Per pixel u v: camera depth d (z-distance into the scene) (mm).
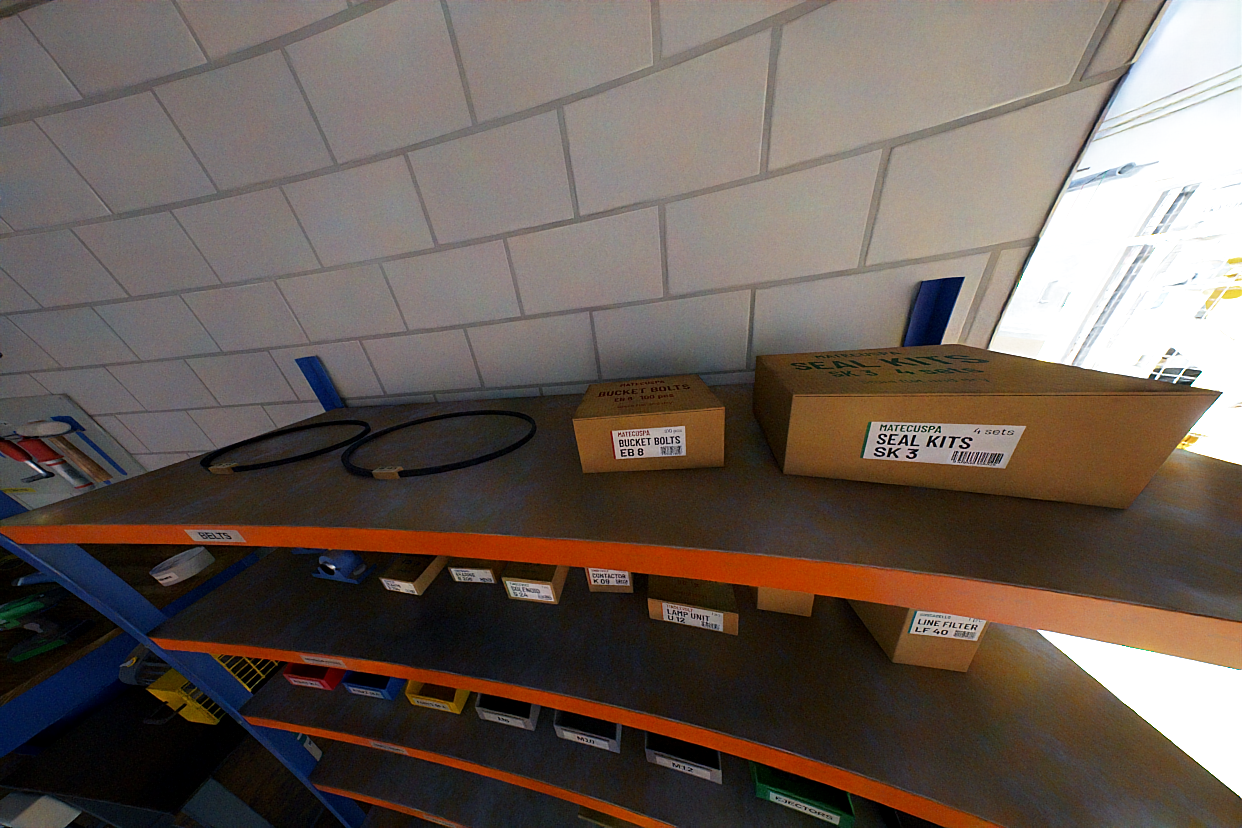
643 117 541
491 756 622
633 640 488
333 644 565
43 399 1278
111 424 1298
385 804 856
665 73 514
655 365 722
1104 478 265
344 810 1018
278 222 781
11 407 1335
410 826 1041
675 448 380
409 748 658
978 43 447
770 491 330
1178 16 3858
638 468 399
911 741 368
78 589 596
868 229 541
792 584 262
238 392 1082
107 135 782
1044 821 326
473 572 620
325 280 822
